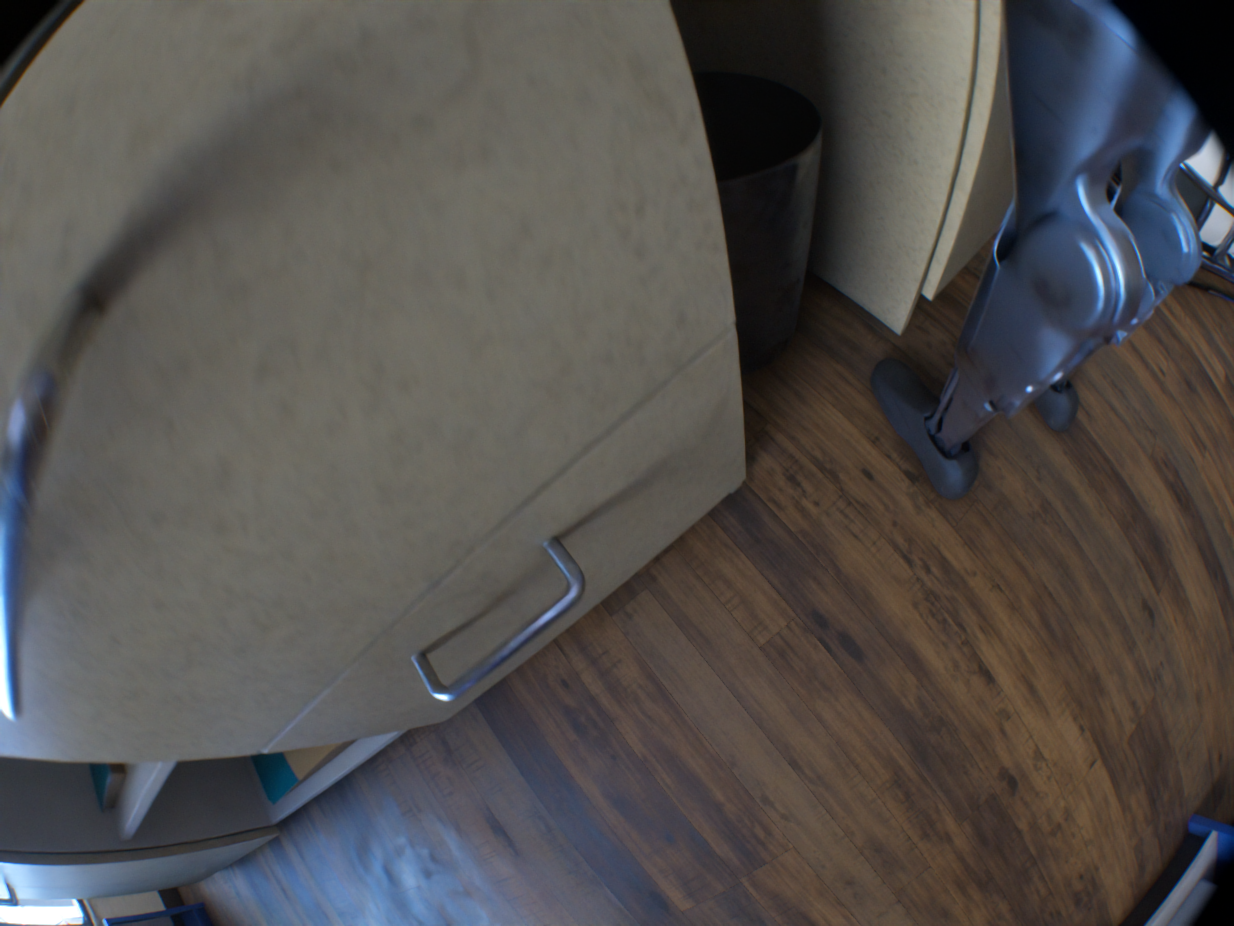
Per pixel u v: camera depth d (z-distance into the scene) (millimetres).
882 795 382
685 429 274
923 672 406
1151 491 292
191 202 52
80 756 118
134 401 72
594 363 176
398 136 71
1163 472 281
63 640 86
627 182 114
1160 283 127
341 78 52
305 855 621
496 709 573
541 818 511
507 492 211
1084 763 265
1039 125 85
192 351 77
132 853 276
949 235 313
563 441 206
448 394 144
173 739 174
